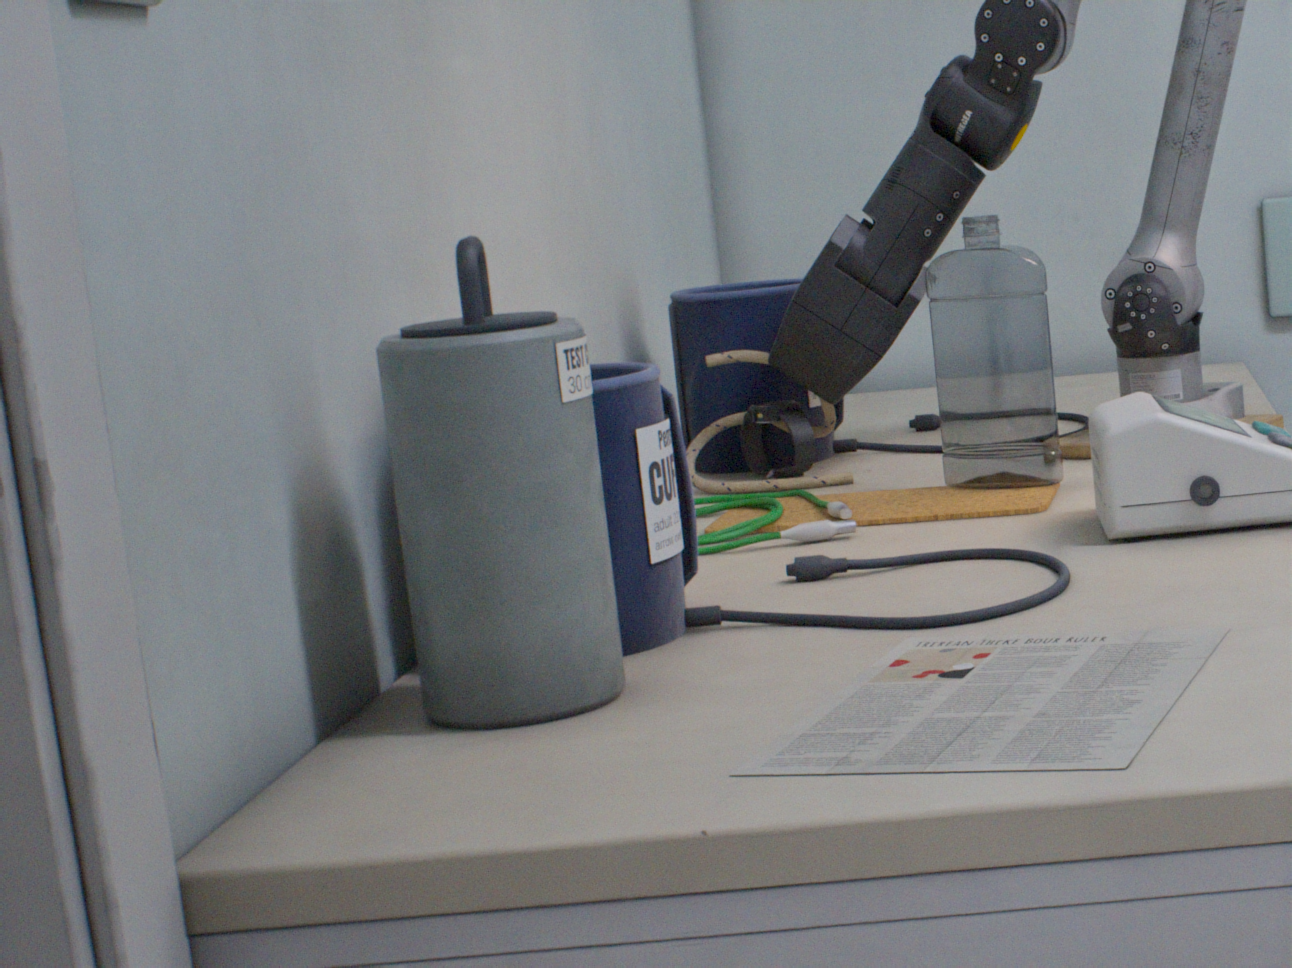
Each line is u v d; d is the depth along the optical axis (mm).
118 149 886
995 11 1700
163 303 919
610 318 1766
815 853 871
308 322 1089
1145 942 887
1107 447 1368
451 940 876
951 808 872
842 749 965
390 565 1184
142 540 881
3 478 770
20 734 780
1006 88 1716
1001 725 983
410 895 867
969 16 2267
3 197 763
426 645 1053
